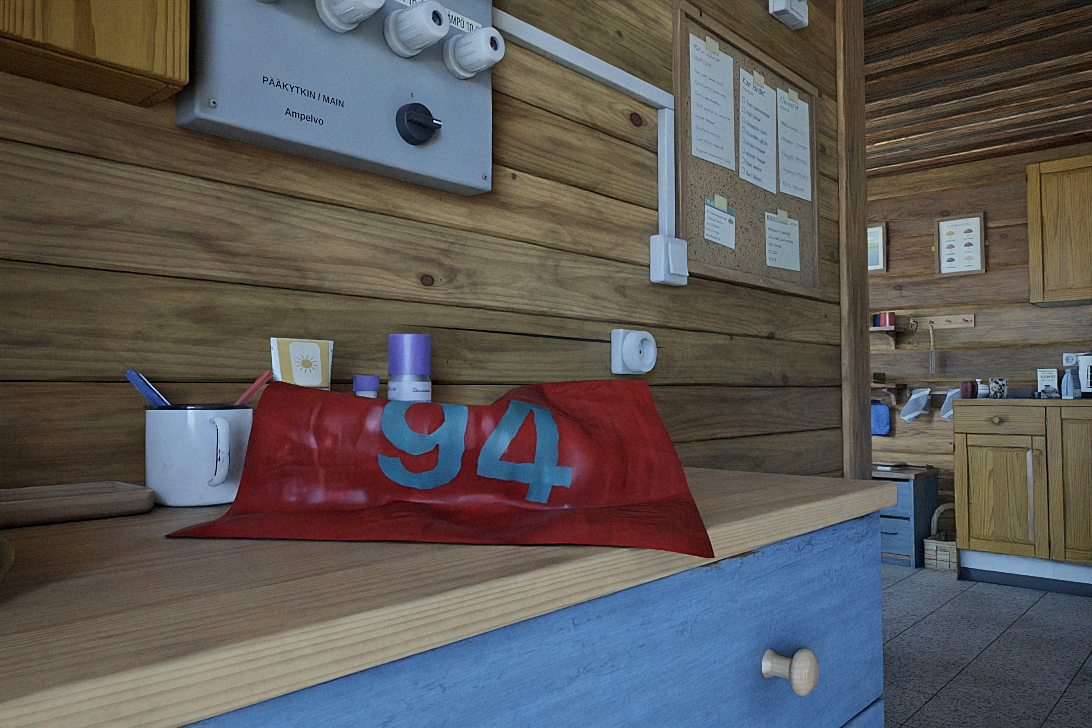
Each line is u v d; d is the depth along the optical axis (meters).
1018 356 4.457
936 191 4.774
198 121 0.730
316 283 0.852
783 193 1.675
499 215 1.060
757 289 1.598
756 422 1.573
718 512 0.621
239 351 0.786
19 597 0.368
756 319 1.586
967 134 4.147
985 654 2.945
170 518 0.596
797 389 1.715
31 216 0.657
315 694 0.335
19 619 0.332
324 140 0.812
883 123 3.953
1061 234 4.061
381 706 0.359
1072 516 3.754
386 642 0.348
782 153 1.673
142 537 0.518
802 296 1.755
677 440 1.362
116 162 0.710
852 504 0.737
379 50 0.866
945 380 4.709
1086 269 3.985
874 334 4.982
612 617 0.486
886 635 3.175
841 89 1.907
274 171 0.820
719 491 0.751
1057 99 3.630
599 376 1.208
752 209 1.570
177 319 0.742
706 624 0.566
